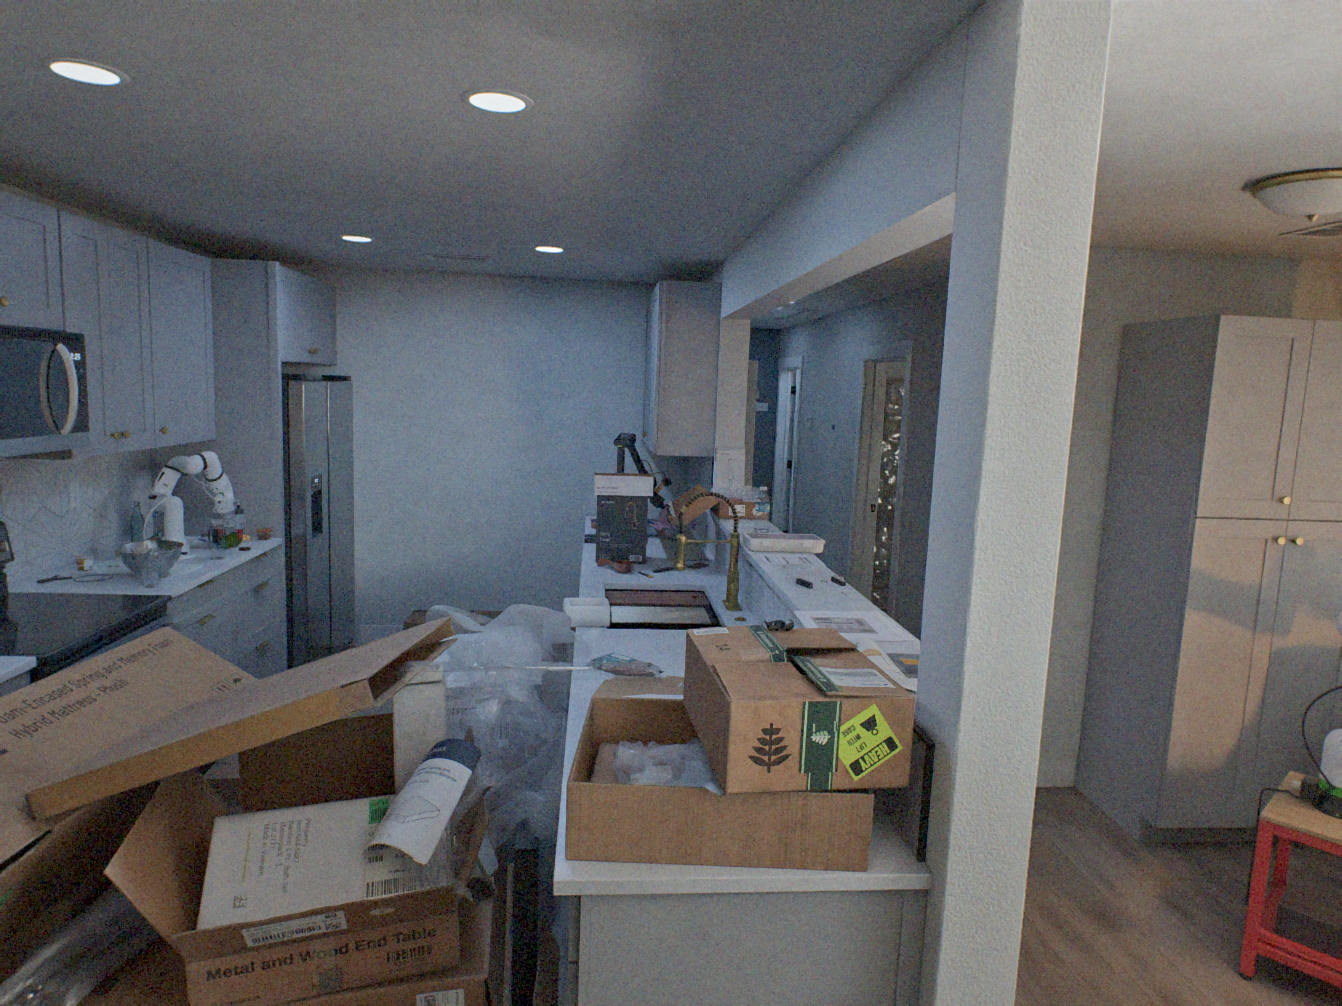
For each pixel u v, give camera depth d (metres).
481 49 1.747
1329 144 2.142
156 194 3.338
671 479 5.704
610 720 1.950
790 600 2.528
